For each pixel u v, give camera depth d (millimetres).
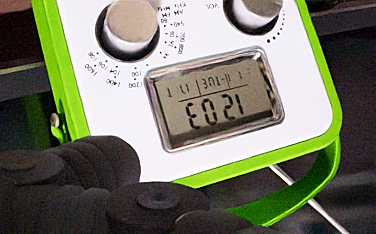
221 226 67
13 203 74
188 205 74
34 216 72
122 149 100
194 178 217
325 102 240
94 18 218
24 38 452
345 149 413
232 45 233
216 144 221
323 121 238
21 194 75
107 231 70
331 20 439
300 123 234
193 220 68
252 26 234
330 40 433
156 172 211
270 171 385
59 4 216
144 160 211
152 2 227
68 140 262
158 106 218
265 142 227
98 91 212
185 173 215
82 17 216
